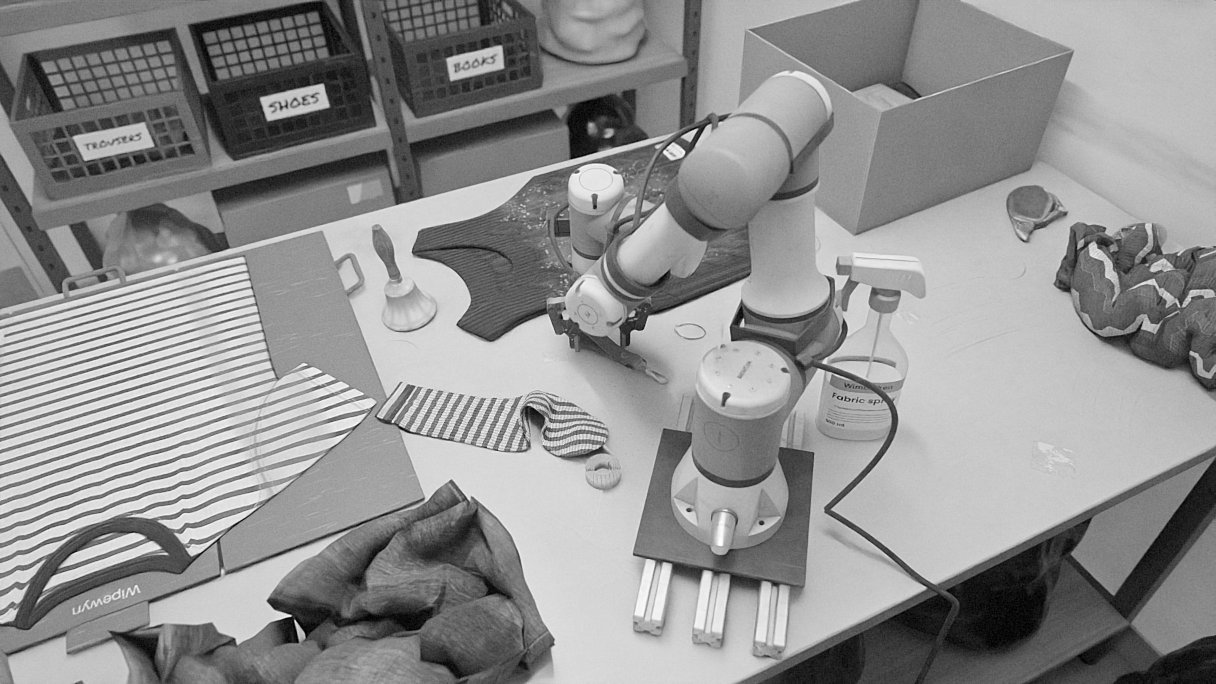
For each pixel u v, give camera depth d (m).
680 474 0.914
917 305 1.238
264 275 1.309
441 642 0.786
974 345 1.173
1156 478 1.009
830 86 1.293
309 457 1.036
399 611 0.831
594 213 0.933
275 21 2.349
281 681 0.756
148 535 0.954
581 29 2.343
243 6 2.291
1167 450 1.031
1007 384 1.117
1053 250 1.327
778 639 0.830
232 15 2.293
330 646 0.823
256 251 1.356
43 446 1.057
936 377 1.130
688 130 0.882
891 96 1.606
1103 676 1.702
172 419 1.086
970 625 1.471
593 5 2.313
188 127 1.988
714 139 0.689
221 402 1.106
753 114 0.714
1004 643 1.478
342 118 2.211
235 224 2.208
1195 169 1.293
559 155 2.501
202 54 2.127
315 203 2.267
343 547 0.826
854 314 1.226
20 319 1.236
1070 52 1.345
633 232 0.862
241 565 0.931
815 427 1.070
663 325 1.218
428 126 2.227
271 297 1.269
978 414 1.080
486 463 1.040
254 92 2.010
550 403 1.090
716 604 0.859
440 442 1.066
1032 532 0.950
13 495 1.002
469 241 1.352
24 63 2.061
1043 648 1.539
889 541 0.945
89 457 1.042
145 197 2.026
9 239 2.403
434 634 0.785
